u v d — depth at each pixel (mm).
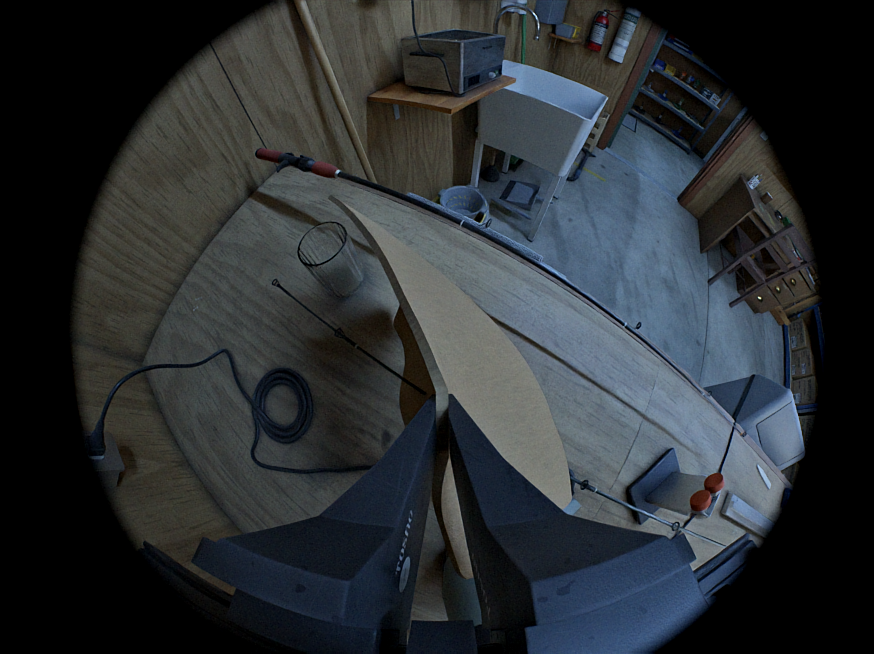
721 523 229
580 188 1621
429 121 848
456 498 89
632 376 328
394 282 107
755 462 257
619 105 1307
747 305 1379
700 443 288
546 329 349
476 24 533
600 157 1789
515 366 150
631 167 1789
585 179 1661
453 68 421
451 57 390
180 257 358
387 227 398
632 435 303
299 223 408
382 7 291
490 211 1514
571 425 311
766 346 1254
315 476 290
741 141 734
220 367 330
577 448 302
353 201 418
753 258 986
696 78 1223
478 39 360
